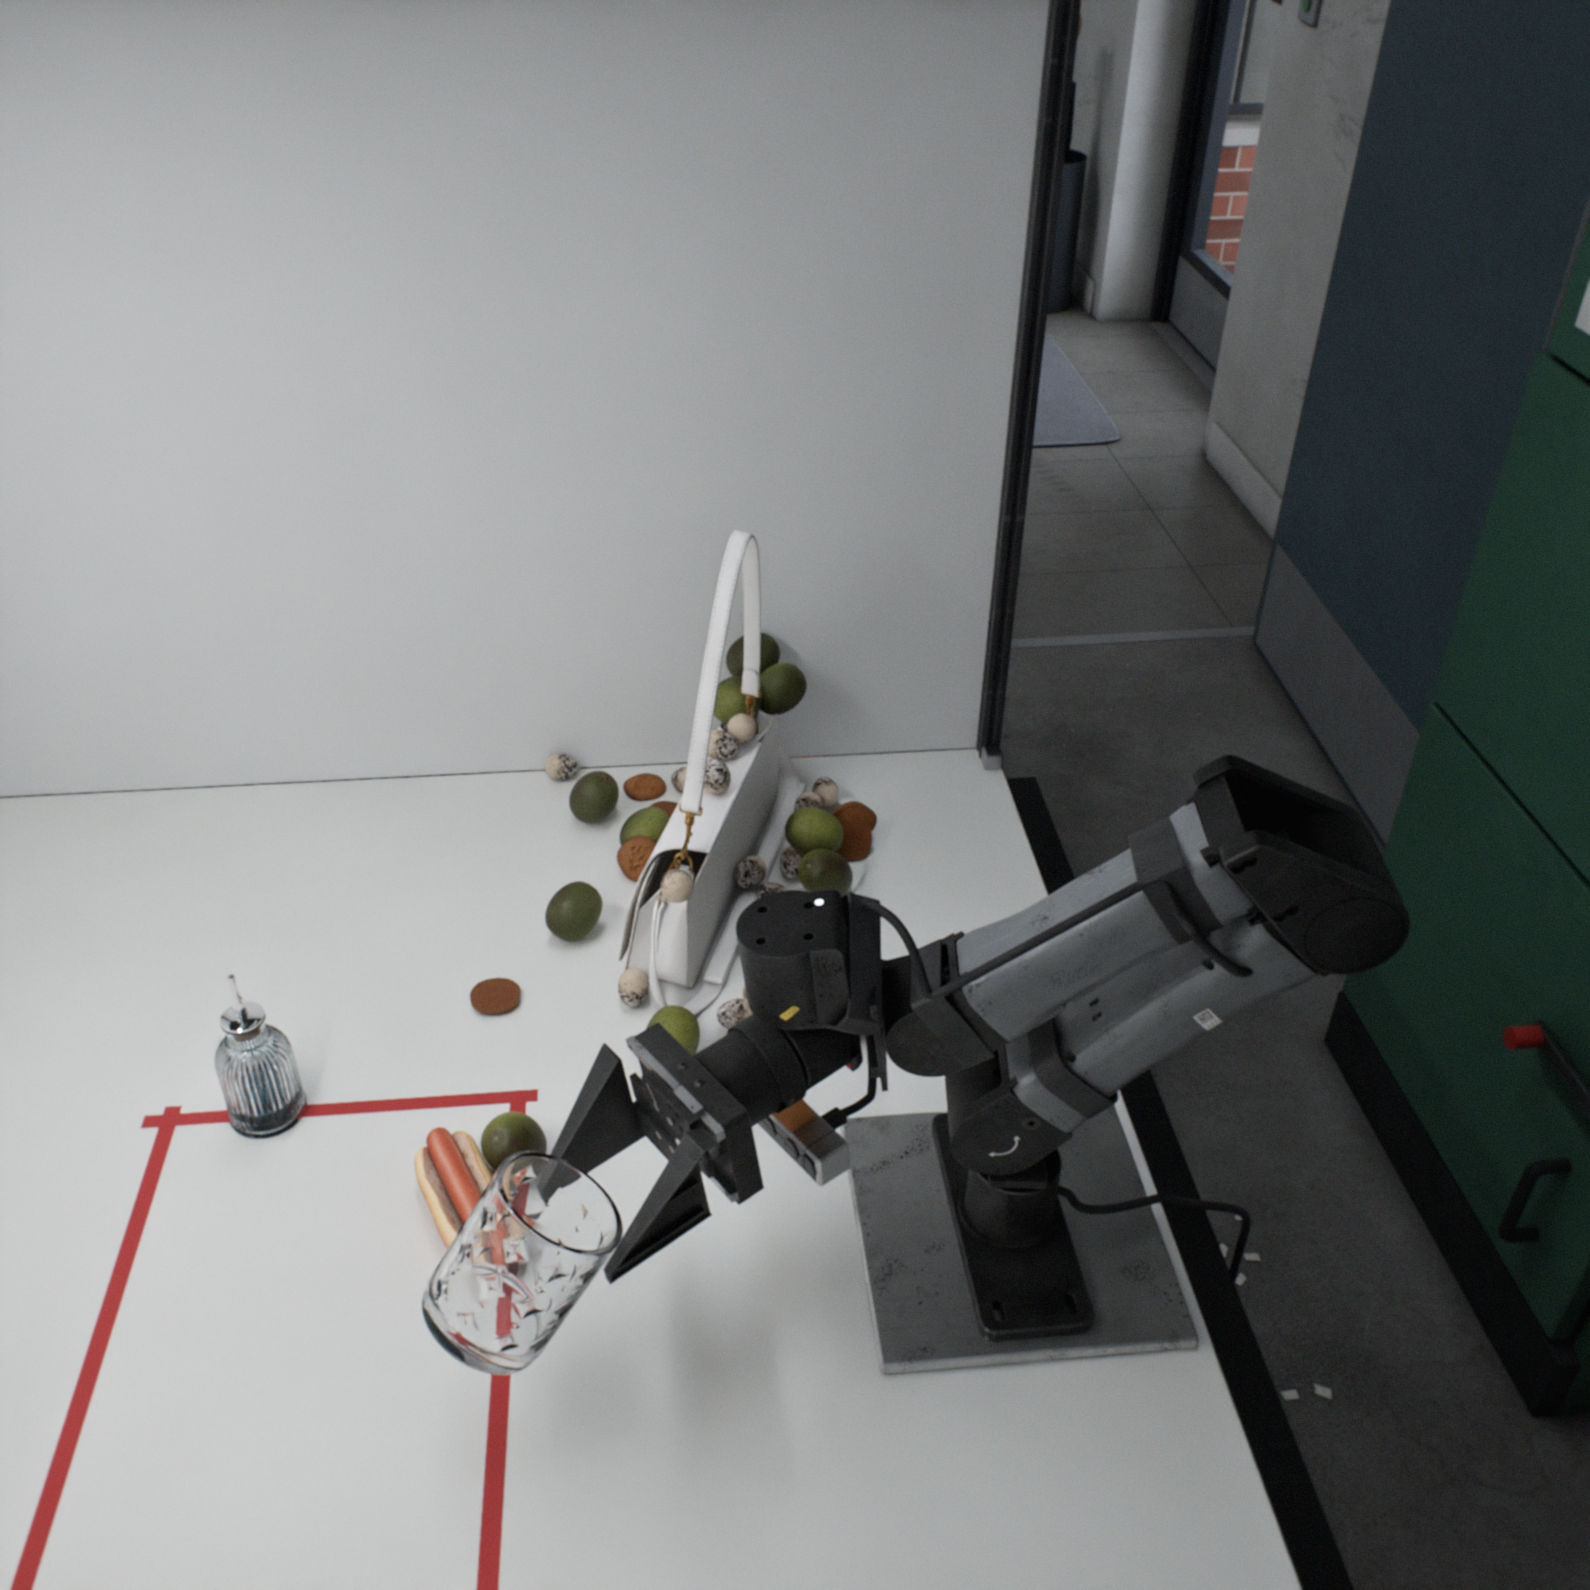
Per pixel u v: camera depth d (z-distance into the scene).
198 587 1.363
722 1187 0.909
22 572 1.338
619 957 1.263
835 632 1.458
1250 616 3.338
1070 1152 1.117
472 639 1.422
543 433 1.311
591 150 1.180
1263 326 3.636
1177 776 2.849
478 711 1.469
